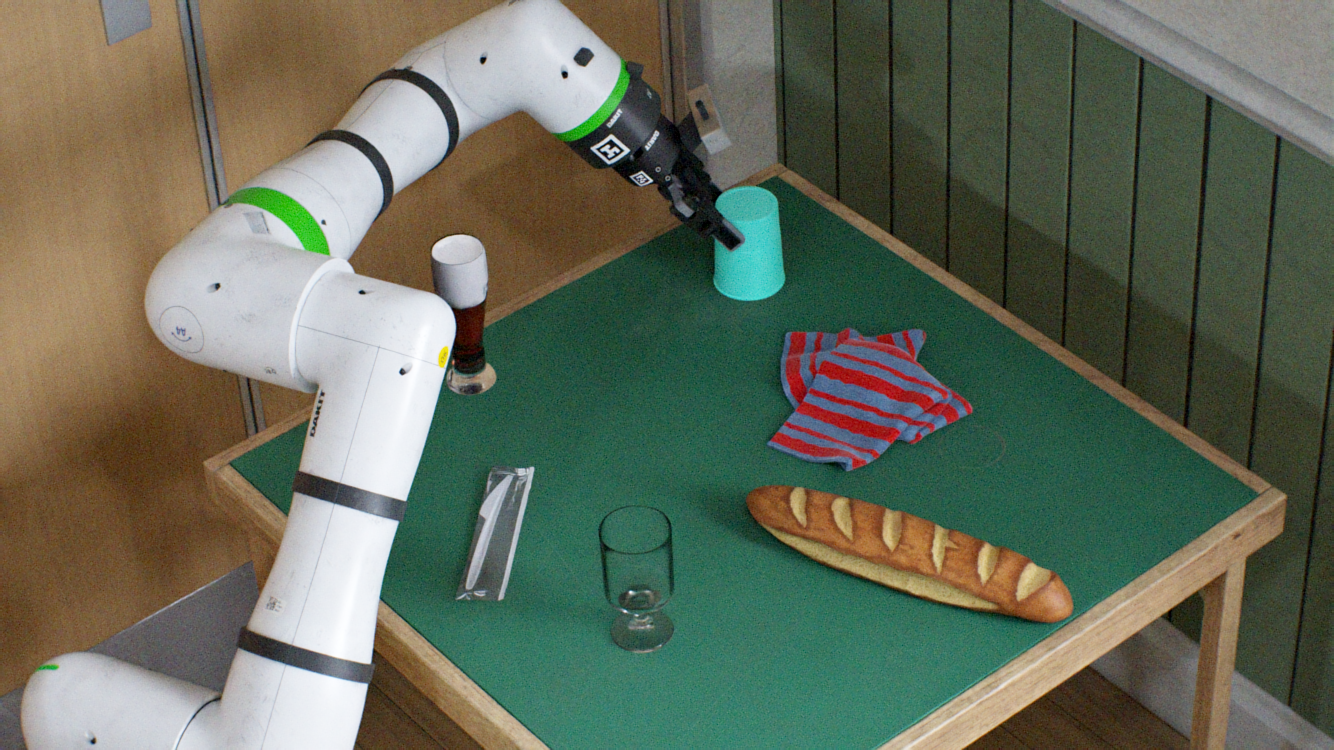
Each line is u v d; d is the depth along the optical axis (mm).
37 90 3147
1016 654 2821
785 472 3033
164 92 3259
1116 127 3314
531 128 3645
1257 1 3052
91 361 3374
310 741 2682
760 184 3408
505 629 2881
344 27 3380
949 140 3575
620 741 2761
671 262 3306
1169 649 3643
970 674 2804
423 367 2716
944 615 2866
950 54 3499
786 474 3031
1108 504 2973
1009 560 2848
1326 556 3344
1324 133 3024
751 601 2894
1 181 3173
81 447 3425
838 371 3101
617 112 3071
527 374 3171
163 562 3595
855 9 3607
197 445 3540
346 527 2700
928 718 2764
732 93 3772
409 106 3030
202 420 3527
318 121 3422
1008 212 3545
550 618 2889
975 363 3149
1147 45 3178
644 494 3018
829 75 3710
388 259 3597
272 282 2738
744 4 3708
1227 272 3272
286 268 2746
